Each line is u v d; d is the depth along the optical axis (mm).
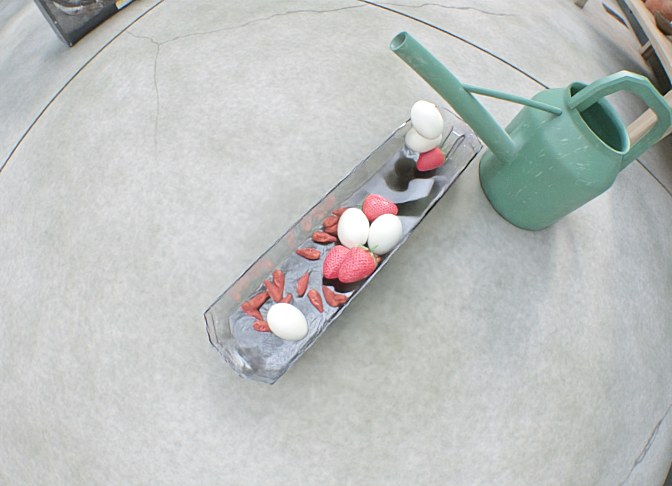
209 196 412
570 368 364
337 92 487
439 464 318
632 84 196
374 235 362
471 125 315
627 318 395
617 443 319
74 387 307
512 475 311
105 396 311
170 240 388
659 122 229
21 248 360
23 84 487
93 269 365
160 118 452
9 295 332
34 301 336
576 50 661
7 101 467
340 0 596
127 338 341
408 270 398
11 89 482
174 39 525
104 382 317
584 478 301
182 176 419
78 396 304
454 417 340
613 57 711
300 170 433
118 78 484
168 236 390
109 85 478
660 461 295
